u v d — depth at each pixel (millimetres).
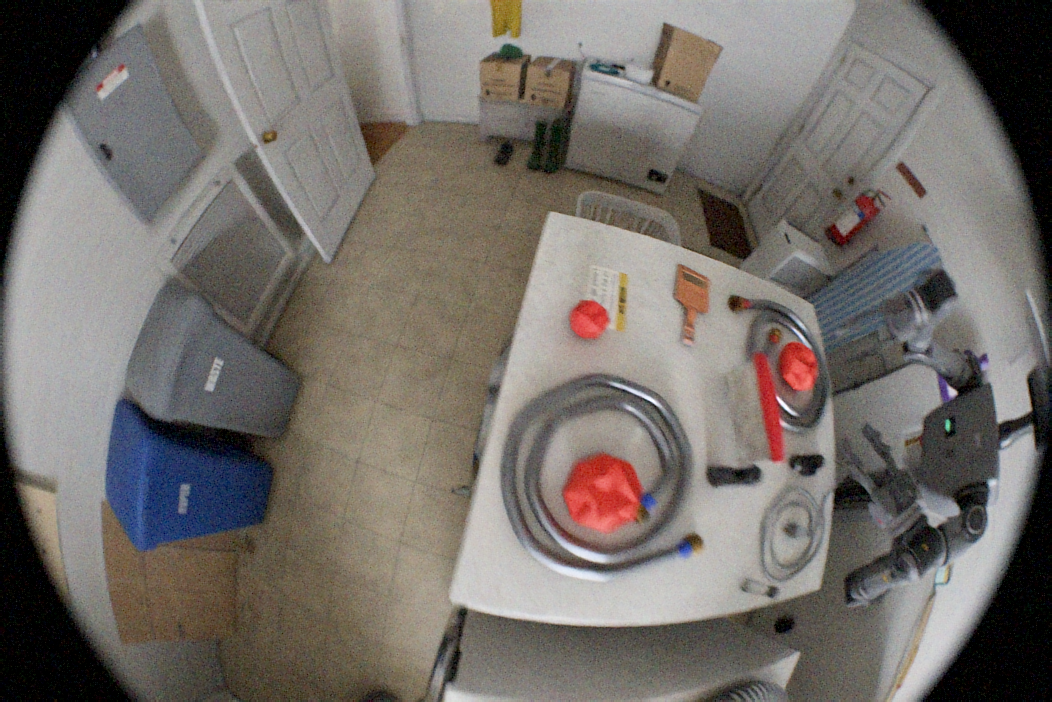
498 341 1512
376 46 1549
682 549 317
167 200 512
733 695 182
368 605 958
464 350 1481
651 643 422
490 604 301
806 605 670
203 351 649
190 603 475
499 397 415
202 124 507
